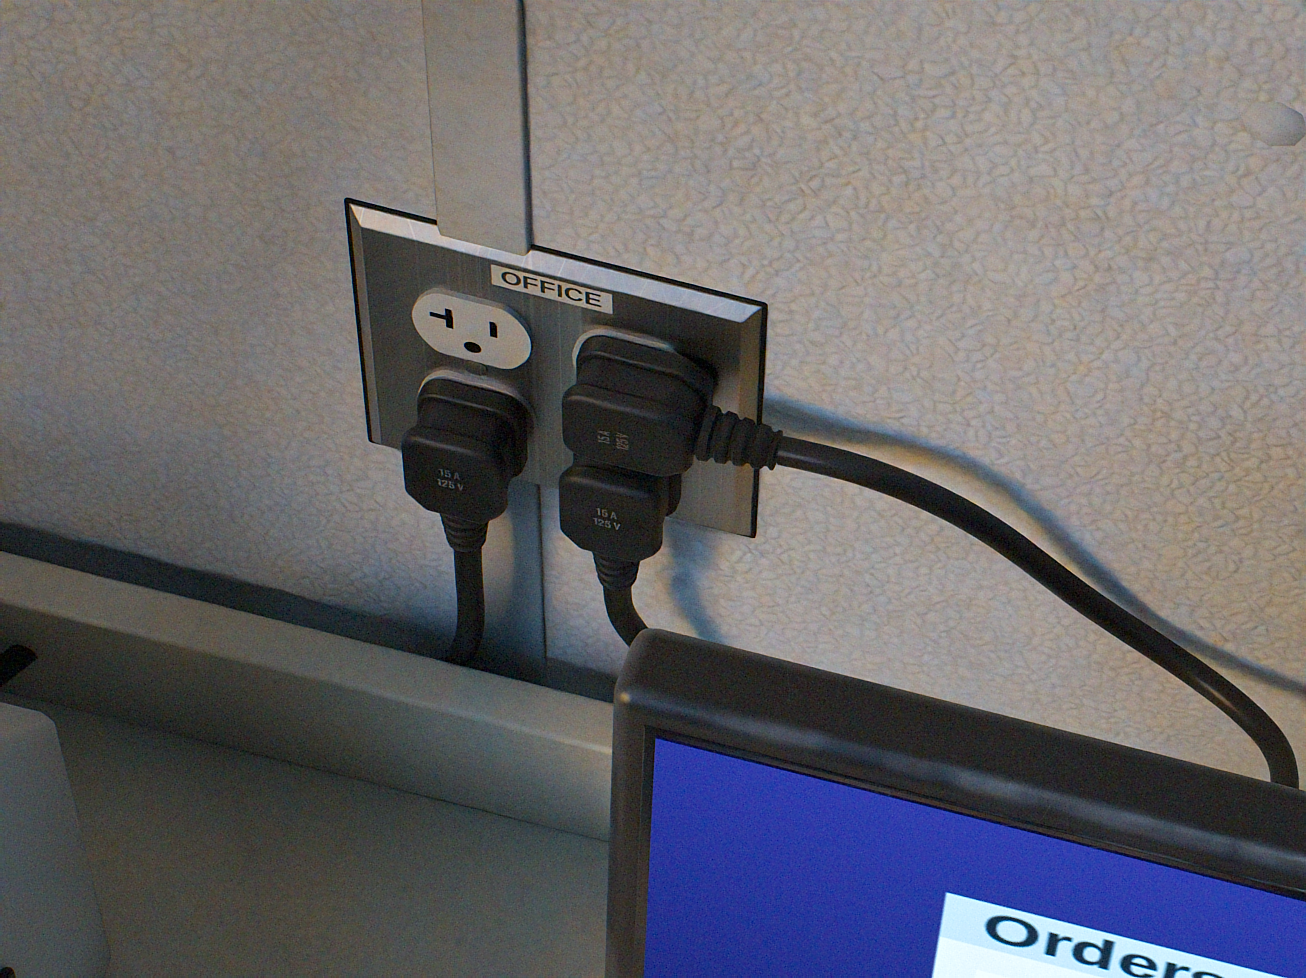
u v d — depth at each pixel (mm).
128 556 1225
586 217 1026
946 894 839
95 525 1214
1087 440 1060
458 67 982
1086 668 1157
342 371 1112
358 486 1162
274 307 1093
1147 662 1147
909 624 1158
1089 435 1058
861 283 1024
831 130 974
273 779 1233
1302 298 988
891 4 930
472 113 996
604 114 989
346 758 1224
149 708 1225
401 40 982
